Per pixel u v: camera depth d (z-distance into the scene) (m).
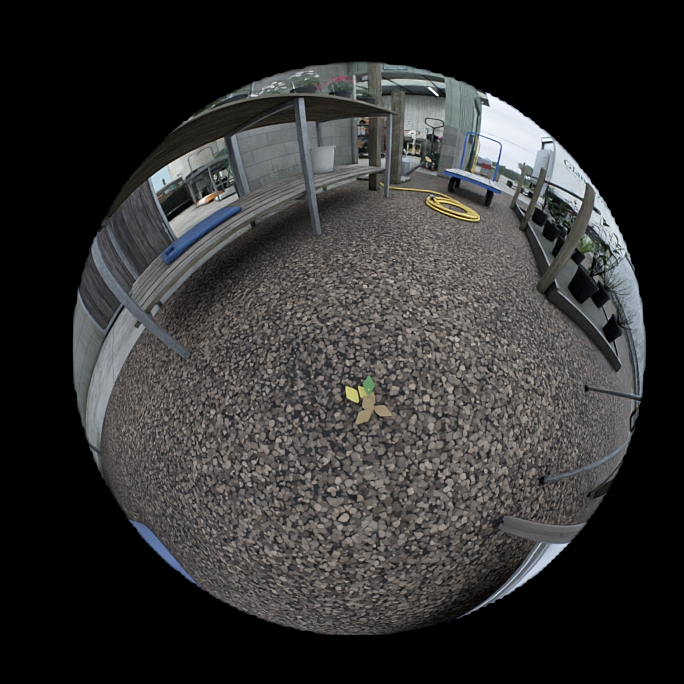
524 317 0.581
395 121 0.830
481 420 0.412
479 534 0.254
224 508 0.296
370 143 0.906
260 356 0.518
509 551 0.189
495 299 0.623
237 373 0.491
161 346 0.550
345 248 0.775
